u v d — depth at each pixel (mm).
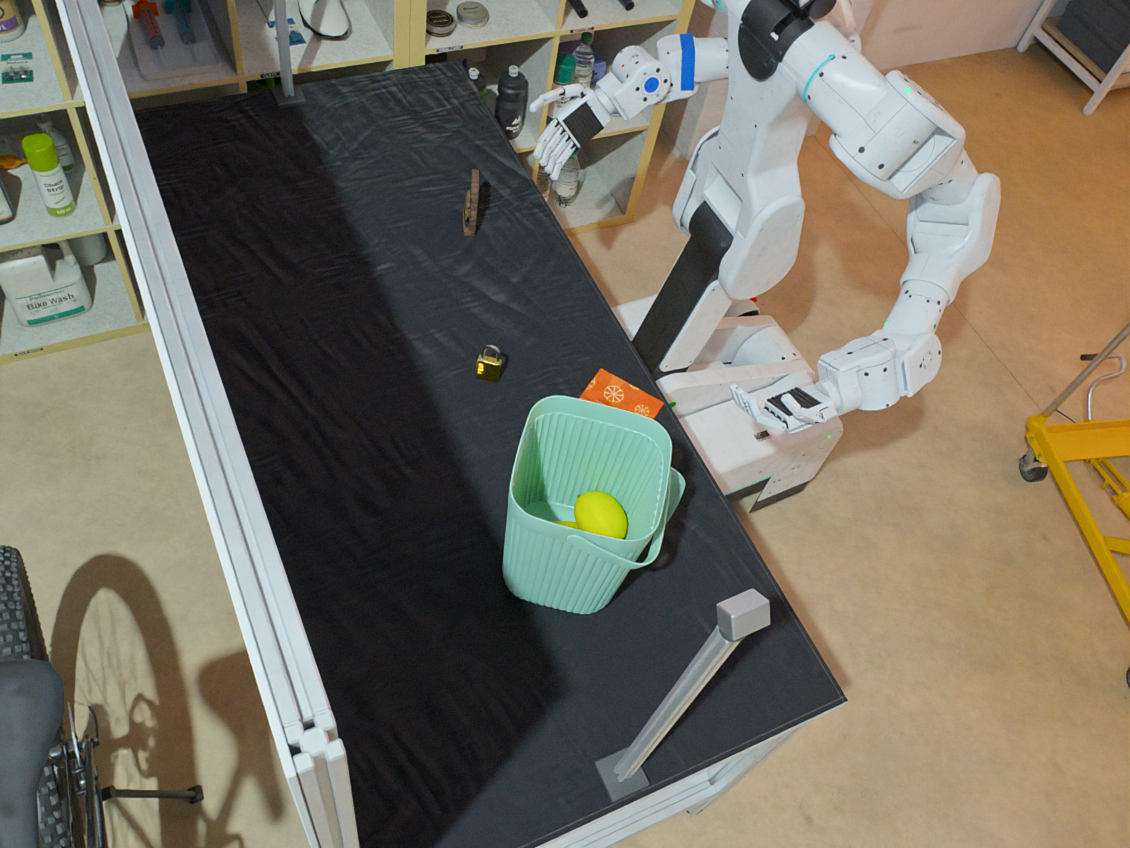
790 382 2273
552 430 1400
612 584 1364
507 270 1865
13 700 1060
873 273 3109
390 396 1661
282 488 1532
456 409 1666
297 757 562
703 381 2122
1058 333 3080
